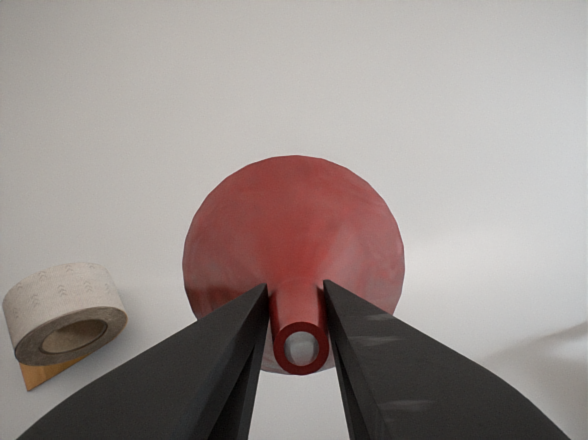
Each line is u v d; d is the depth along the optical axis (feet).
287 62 1.771
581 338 1.192
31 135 1.895
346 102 1.641
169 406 0.204
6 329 1.550
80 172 1.760
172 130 1.750
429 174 1.466
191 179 1.642
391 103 1.601
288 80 1.734
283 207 0.471
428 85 1.601
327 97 1.666
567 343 1.194
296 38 1.811
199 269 0.515
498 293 1.280
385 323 0.280
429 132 1.526
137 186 1.678
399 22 1.740
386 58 1.684
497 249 1.329
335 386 1.269
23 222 1.720
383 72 1.661
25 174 1.815
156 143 1.741
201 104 1.773
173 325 1.435
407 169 1.488
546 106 1.478
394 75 1.646
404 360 0.231
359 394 0.242
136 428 0.188
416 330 0.265
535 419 0.173
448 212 1.403
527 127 1.462
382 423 0.186
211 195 0.542
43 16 2.207
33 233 1.690
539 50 1.568
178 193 1.629
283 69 1.761
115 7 2.119
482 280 1.303
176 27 1.978
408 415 0.185
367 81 1.659
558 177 1.377
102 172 1.738
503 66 1.571
